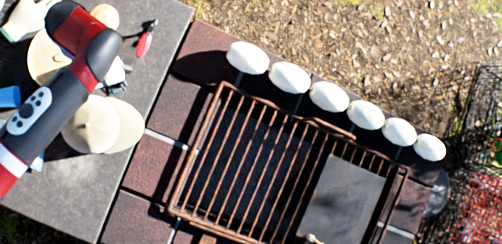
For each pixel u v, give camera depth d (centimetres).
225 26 194.5
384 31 214.0
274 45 200.2
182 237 142.1
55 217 131.6
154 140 139.5
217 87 141.6
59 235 179.0
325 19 206.0
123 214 137.4
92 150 127.5
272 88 148.3
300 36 203.2
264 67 140.2
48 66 120.8
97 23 84.4
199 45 141.9
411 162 162.4
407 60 217.7
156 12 137.9
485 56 231.5
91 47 80.9
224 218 169.2
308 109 151.4
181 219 142.2
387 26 213.9
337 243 152.7
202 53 142.3
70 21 84.3
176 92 140.6
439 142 156.9
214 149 174.6
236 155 177.0
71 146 129.1
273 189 181.0
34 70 120.2
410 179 168.7
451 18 224.7
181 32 140.0
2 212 172.5
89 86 81.9
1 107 126.6
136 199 138.3
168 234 141.0
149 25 137.5
